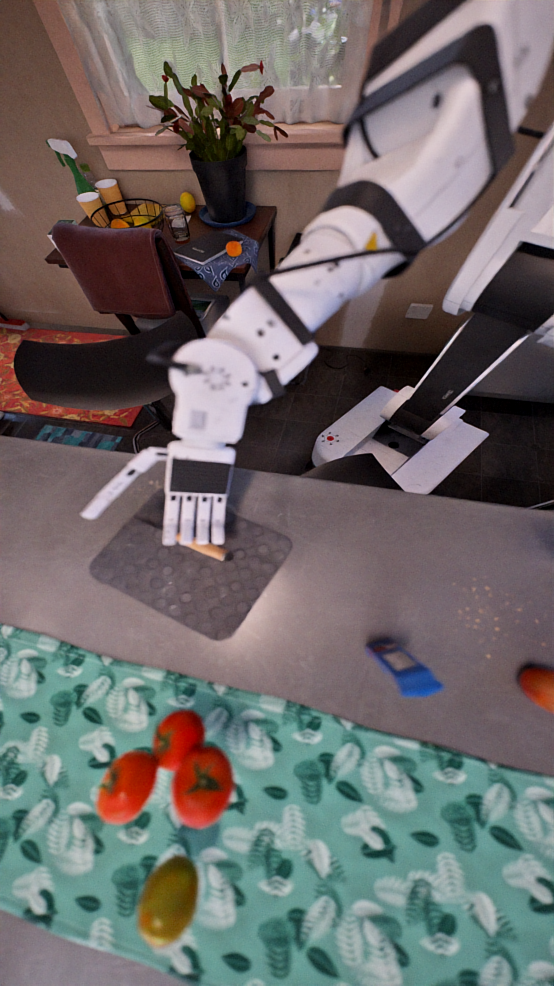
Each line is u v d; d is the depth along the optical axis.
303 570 0.389
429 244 0.259
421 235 0.254
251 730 0.321
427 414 0.745
